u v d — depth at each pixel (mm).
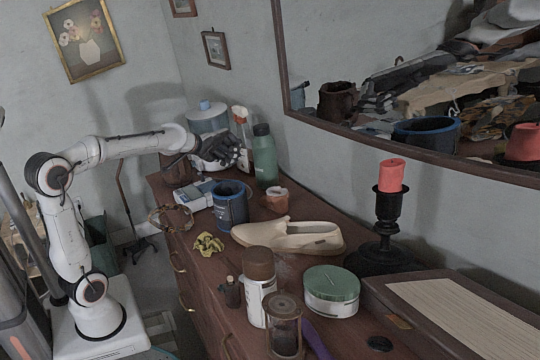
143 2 1826
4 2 1890
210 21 1317
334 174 900
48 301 1212
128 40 1929
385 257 672
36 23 1930
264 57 1040
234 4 1092
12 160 2338
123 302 1059
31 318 954
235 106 1164
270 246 887
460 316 537
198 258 1005
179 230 1151
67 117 2174
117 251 2513
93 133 2207
